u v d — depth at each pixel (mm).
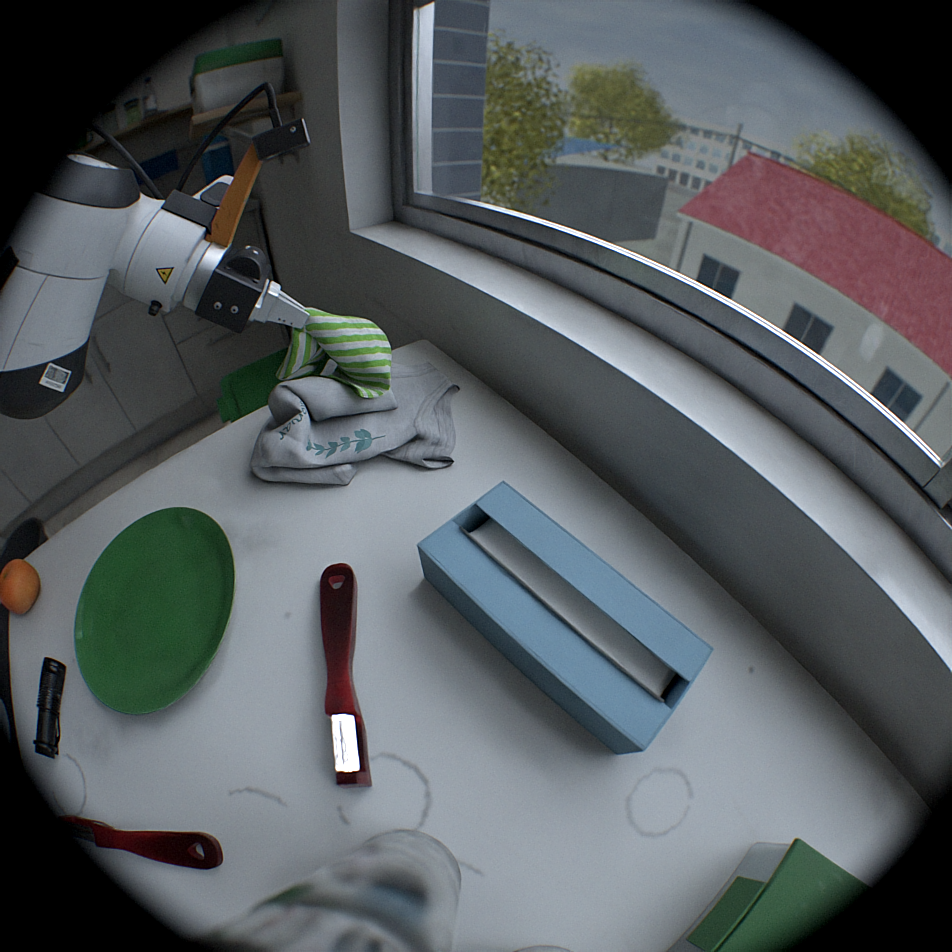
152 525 295
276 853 160
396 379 452
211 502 335
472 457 388
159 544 290
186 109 749
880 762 184
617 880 164
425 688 250
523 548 291
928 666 161
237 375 919
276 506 338
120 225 138
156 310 222
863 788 173
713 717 236
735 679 254
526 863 175
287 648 257
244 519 326
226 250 239
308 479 343
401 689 248
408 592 296
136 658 222
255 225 1091
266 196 973
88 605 231
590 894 159
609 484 406
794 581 261
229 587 265
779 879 116
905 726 182
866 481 245
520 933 141
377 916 64
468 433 409
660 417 312
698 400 302
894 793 159
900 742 187
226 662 242
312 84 429
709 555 332
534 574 278
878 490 237
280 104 475
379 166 540
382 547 319
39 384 133
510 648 245
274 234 1078
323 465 344
